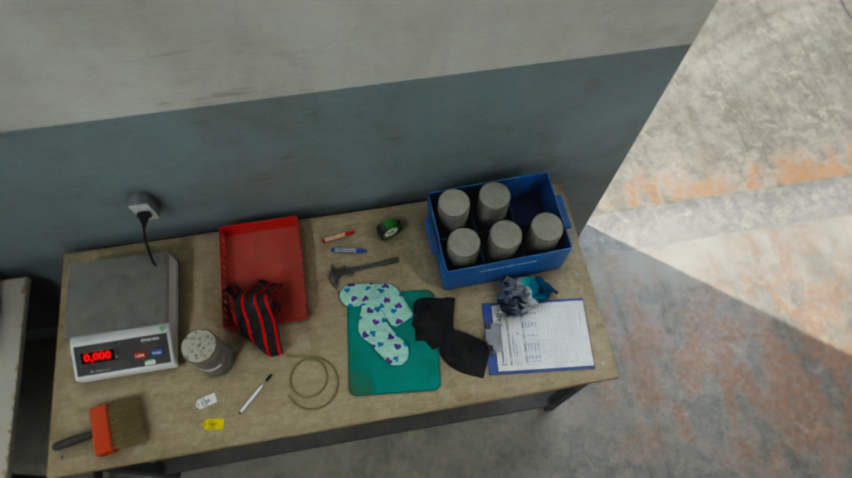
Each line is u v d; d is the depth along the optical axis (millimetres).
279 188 1898
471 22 1378
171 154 1638
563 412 2660
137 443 1737
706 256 2977
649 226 3039
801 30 3584
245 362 1846
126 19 1204
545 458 2580
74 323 1769
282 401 1801
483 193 1864
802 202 3111
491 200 1855
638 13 1448
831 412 2681
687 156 3211
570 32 1468
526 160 2008
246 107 1513
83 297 1801
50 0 1134
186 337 1692
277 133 1634
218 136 1601
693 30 1542
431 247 1850
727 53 3502
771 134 3278
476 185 1921
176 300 1890
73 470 1713
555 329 1901
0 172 1581
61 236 1935
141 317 1780
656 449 2604
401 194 2074
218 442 1751
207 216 1980
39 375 2684
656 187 3131
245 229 1997
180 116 1501
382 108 1614
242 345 1867
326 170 1849
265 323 1833
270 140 1658
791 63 3481
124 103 1424
